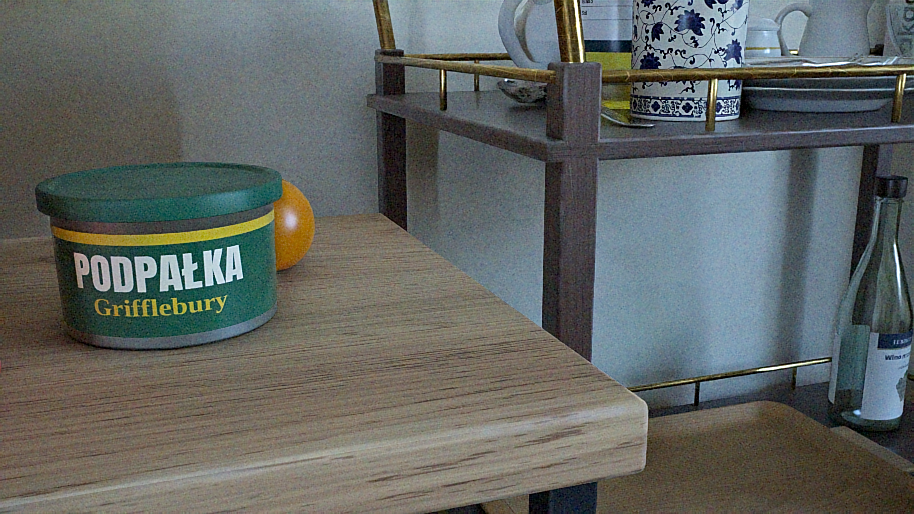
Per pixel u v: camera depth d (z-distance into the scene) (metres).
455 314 0.401
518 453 0.293
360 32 0.964
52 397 0.312
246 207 0.359
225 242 0.358
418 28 0.984
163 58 0.904
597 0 0.710
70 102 0.884
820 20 0.982
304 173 0.979
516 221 1.079
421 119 0.757
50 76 0.873
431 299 0.423
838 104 0.688
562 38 0.528
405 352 0.354
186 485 0.257
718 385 1.242
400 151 0.931
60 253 0.359
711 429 1.079
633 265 1.150
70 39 0.871
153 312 0.352
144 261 0.346
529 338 0.369
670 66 0.628
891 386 1.059
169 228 0.345
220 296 0.361
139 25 0.889
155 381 0.325
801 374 1.289
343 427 0.287
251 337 0.372
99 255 0.347
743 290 1.219
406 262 0.491
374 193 1.011
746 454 1.018
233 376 0.330
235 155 0.950
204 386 0.321
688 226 1.164
